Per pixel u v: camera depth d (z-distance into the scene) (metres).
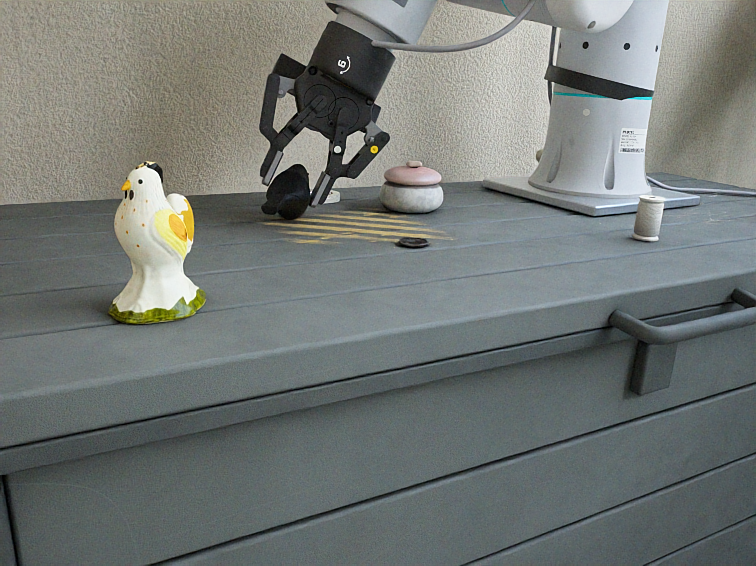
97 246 0.545
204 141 0.818
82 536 0.361
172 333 0.379
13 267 0.482
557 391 0.518
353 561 0.466
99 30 0.727
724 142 1.307
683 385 0.601
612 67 0.768
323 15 0.843
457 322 0.422
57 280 0.459
